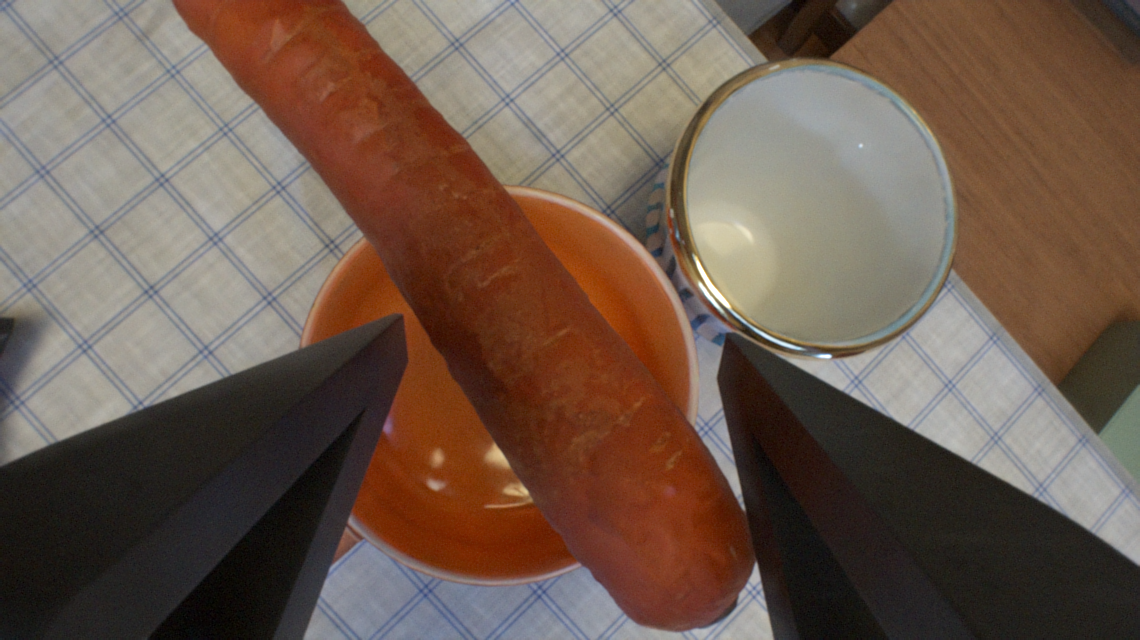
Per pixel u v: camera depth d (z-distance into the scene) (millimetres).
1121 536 280
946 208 184
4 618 50
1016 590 59
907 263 194
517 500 237
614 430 104
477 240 107
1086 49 564
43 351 235
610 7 271
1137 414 463
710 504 106
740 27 615
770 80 182
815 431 86
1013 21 557
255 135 250
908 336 276
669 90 272
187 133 247
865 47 538
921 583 61
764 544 101
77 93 243
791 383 99
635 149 268
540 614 249
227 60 112
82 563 56
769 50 1094
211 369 242
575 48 268
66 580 54
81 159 242
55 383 235
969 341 279
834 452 81
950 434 274
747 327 173
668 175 176
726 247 261
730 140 212
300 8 109
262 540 94
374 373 110
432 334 111
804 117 202
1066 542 65
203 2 109
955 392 276
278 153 251
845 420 88
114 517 62
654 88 271
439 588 245
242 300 245
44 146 241
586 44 269
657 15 274
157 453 72
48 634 50
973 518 69
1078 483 280
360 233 252
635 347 239
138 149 245
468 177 111
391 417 234
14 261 236
